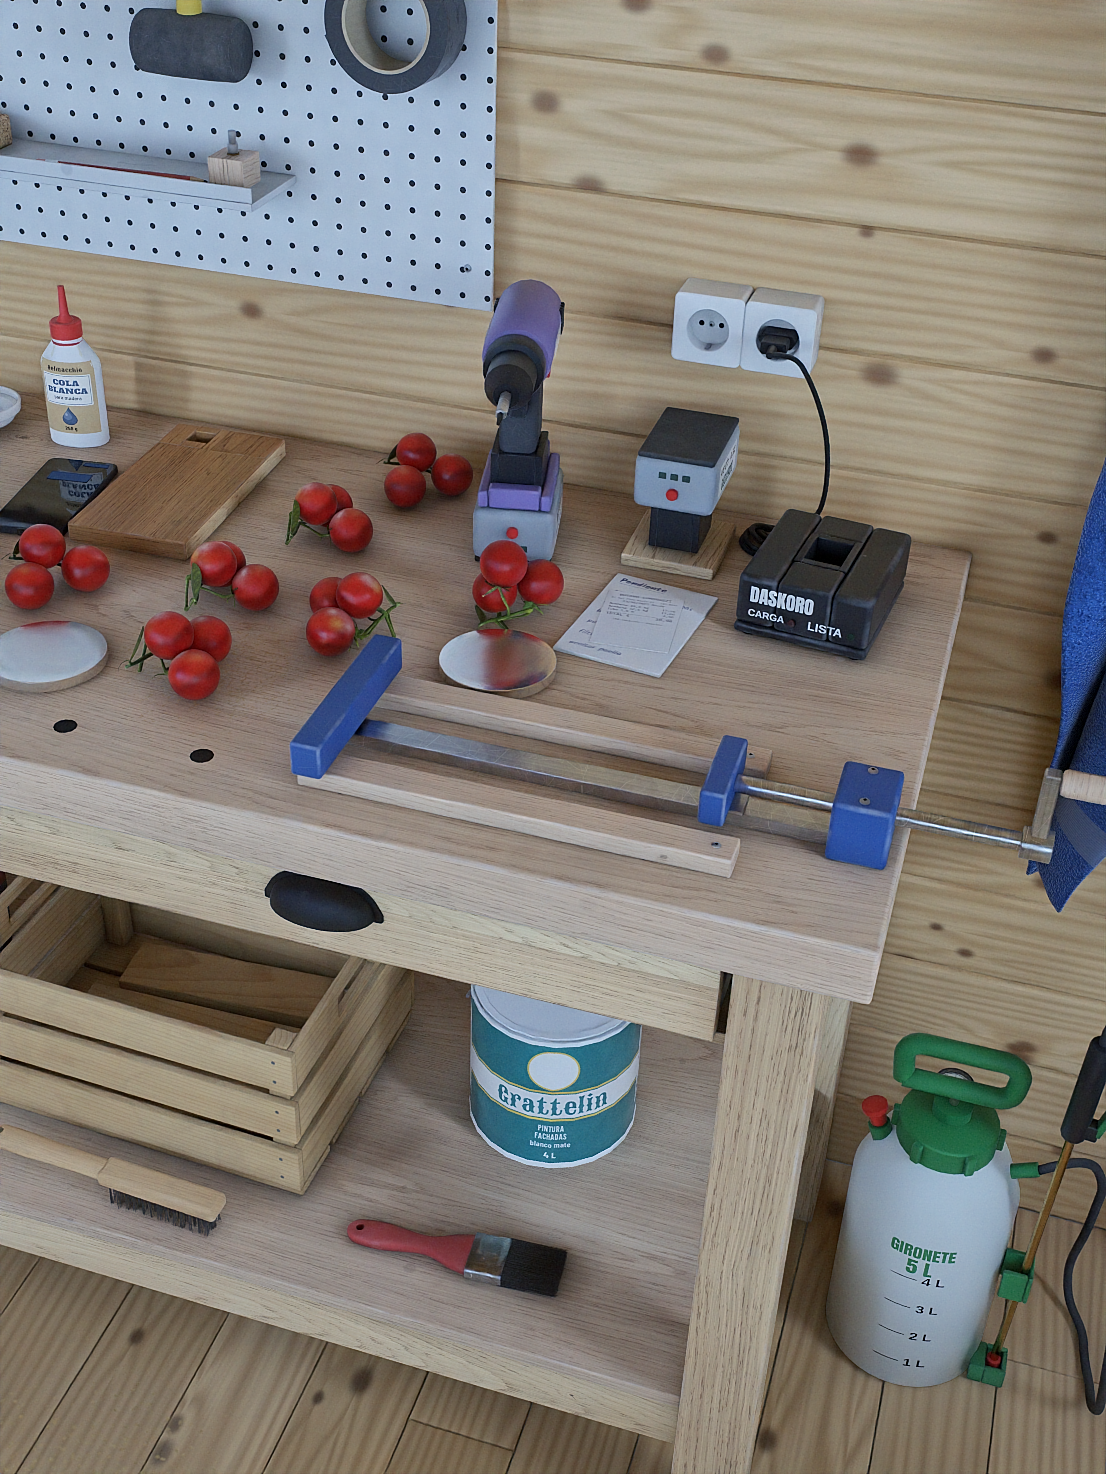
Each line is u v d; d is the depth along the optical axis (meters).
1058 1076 1.997
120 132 1.684
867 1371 1.910
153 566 1.592
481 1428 1.851
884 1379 1.902
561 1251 1.728
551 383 1.716
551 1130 1.803
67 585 1.558
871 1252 1.822
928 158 1.493
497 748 1.348
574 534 1.673
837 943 1.190
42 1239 1.803
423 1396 1.881
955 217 1.513
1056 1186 1.723
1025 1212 2.121
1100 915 1.865
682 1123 1.894
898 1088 2.080
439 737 1.358
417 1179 1.816
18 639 1.460
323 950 2.003
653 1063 1.968
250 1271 1.712
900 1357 1.874
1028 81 1.437
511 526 1.592
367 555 1.624
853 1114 2.125
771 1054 1.322
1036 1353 1.953
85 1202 1.776
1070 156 1.458
